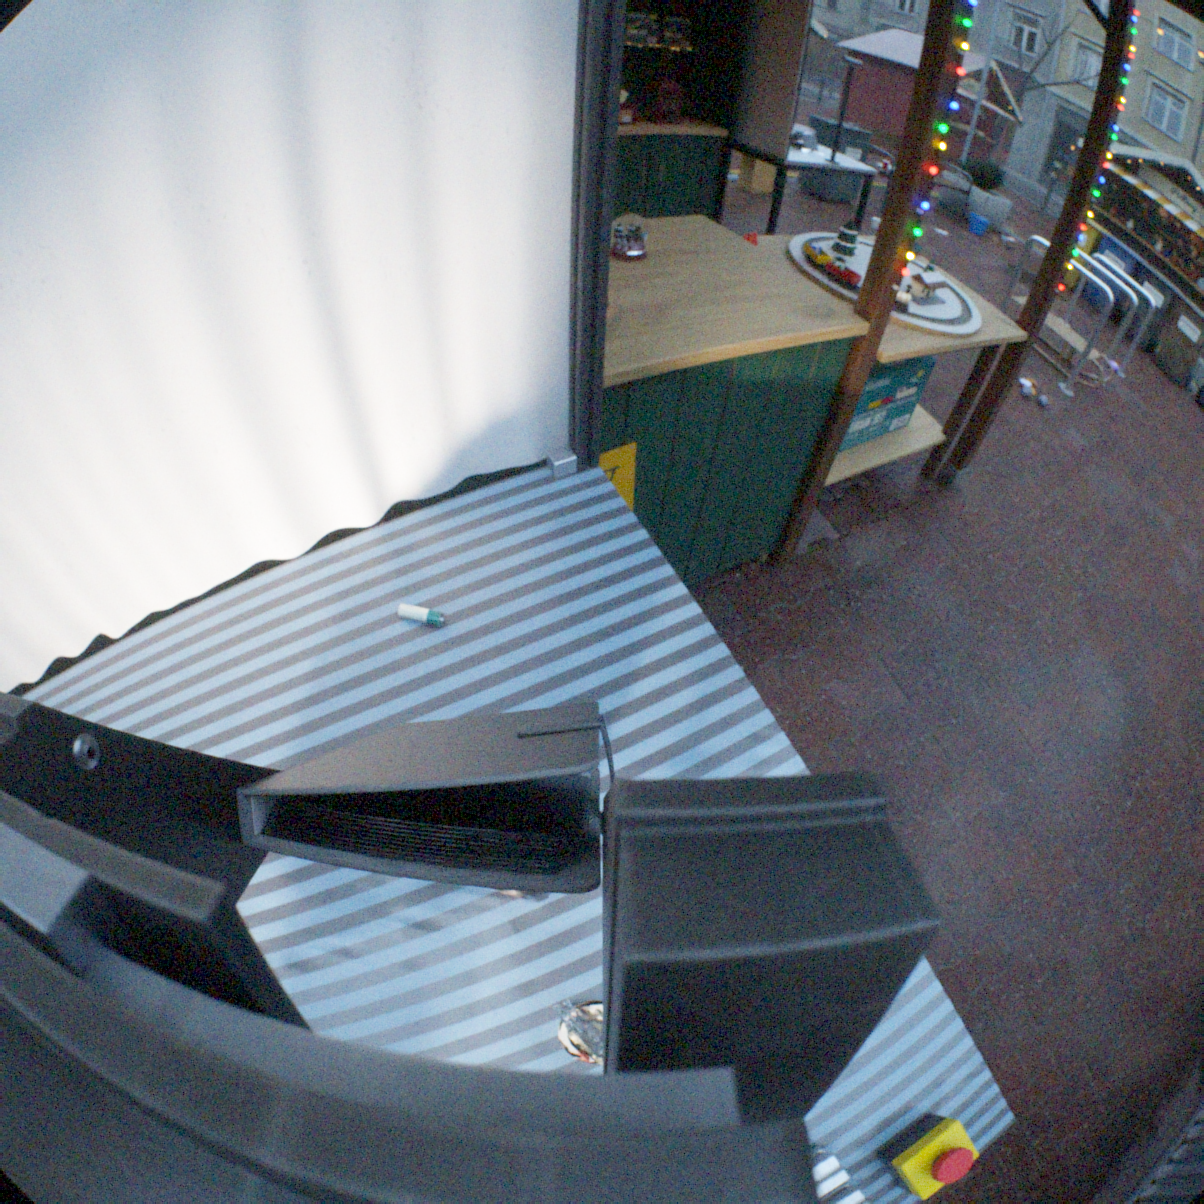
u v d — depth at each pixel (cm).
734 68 185.0
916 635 165.9
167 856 7.8
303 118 29.4
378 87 30.1
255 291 39.8
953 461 196.3
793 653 160.5
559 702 56.7
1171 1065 68.3
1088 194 92.9
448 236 46.2
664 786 5.1
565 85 36.9
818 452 138.6
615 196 222.9
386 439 61.8
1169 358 339.5
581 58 33.2
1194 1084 55.3
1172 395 326.6
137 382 38.4
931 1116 31.9
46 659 52.0
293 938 41.4
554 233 50.2
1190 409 322.6
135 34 12.2
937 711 151.7
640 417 101.8
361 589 62.6
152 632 57.3
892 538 187.1
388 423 60.0
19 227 18.3
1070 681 158.3
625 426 102.1
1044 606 175.5
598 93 35.4
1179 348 321.0
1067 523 202.0
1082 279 306.2
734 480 132.2
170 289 33.7
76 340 30.7
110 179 22.5
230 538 58.8
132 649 55.7
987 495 205.1
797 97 181.0
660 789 5.1
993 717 150.8
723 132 210.3
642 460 111.5
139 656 55.3
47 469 37.1
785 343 99.2
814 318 102.9
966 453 188.8
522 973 42.3
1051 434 239.6
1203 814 125.3
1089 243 364.1
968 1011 102.6
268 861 45.1
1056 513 204.6
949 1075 35.0
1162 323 337.4
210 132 25.5
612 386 92.8
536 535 67.9
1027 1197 56.6
